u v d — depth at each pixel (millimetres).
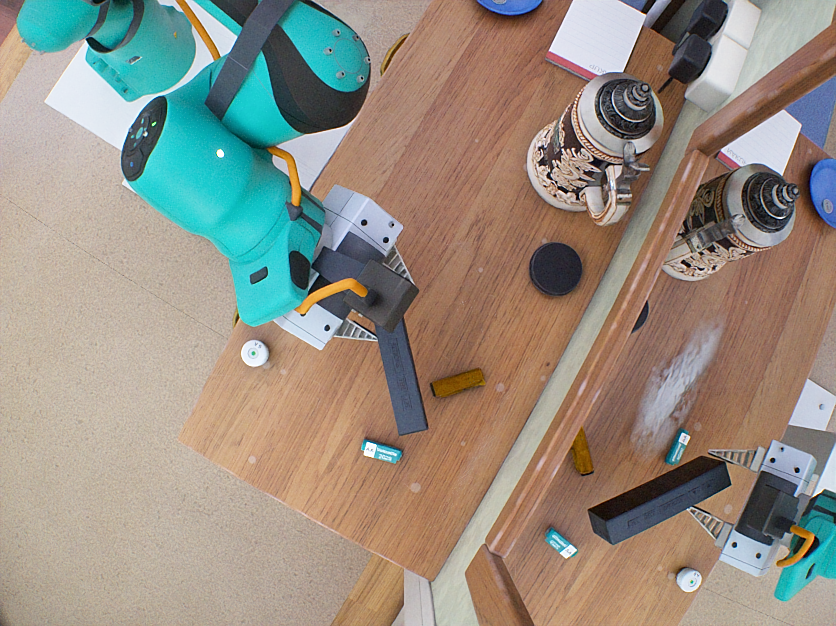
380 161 861
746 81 619
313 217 576
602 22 870
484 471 843
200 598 1601
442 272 855
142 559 1603
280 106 496
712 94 680
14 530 1596
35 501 1603
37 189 1650
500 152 865
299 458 839
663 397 434
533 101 870
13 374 1621
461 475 842
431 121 865
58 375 1624
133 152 485
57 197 1650
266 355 812
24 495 1603
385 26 1691
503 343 852
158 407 1627
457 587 711
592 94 639
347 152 861
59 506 1605
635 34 870
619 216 698
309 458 839
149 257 1646
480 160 864
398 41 969
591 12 871
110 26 795
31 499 1603
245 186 522
